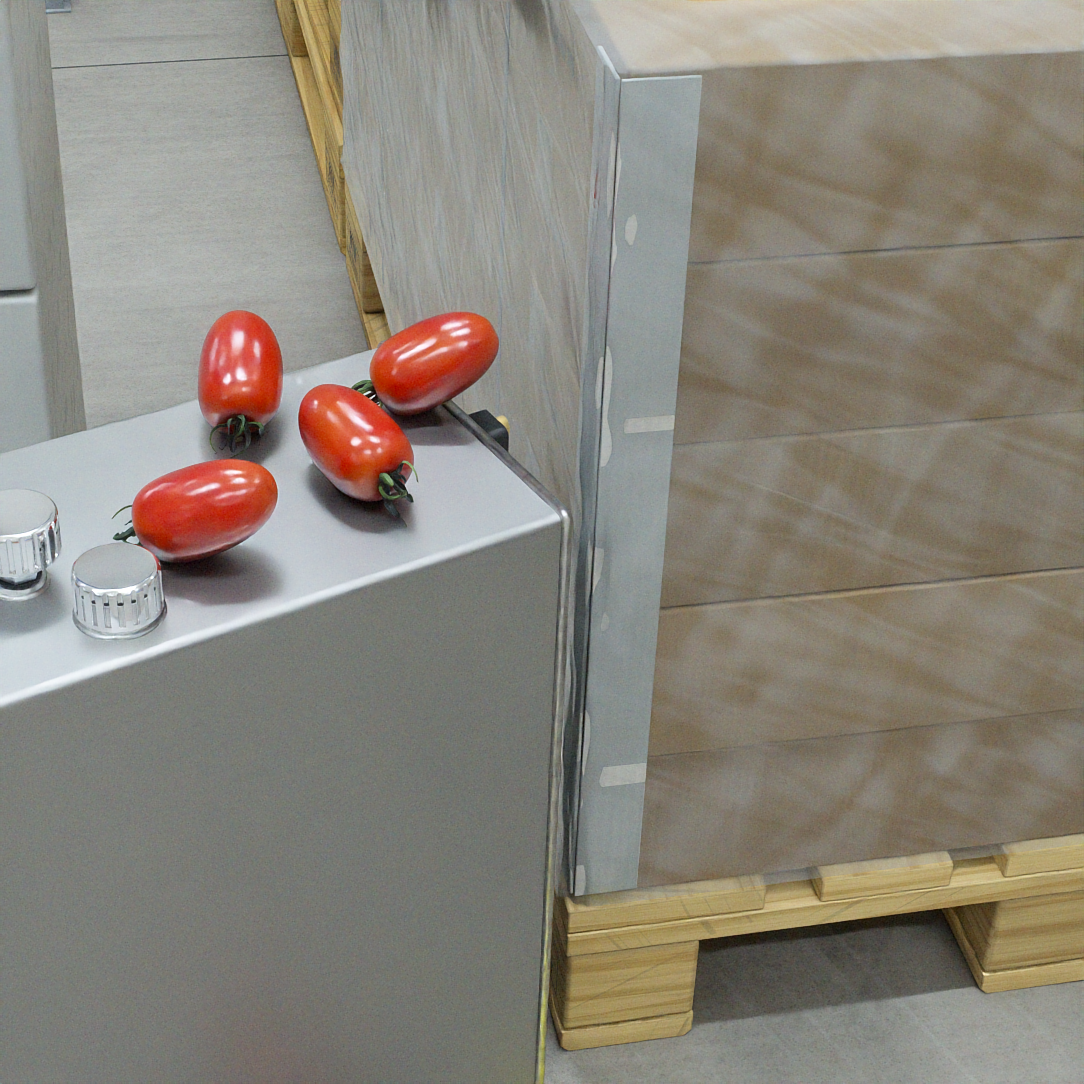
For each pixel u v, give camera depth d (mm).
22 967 1202
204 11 3199
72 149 2824
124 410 2330
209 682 1167
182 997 1283
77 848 1178
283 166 2803
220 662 1164
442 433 1311
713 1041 1653
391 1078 1431
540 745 1338
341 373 1362
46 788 1144
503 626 1266
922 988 1703
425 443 1302
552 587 1271
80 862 1184
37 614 1159
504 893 1393
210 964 1281
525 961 1442
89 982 1236
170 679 1151
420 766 1290
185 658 1149
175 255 2606
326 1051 1380
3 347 1781
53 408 1877
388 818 1298
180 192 2736
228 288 2546
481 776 1323
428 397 1302
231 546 1183
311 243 2640
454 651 1255
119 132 2868
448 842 1339
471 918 1389
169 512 1168
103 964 1234
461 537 1227
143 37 3117
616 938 1580
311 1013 1353
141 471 1269
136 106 2933
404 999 1395
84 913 1206
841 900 1606
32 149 1794
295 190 2750
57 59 3048
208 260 2598
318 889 1298
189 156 2817
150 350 2430
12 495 1166
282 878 1276
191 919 1253
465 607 1241
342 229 2595
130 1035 1276
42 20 1942
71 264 2581
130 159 2806
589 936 1573
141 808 1188
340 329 2479
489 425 1329
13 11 1687
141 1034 1281
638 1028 1641
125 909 1221
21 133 1692
